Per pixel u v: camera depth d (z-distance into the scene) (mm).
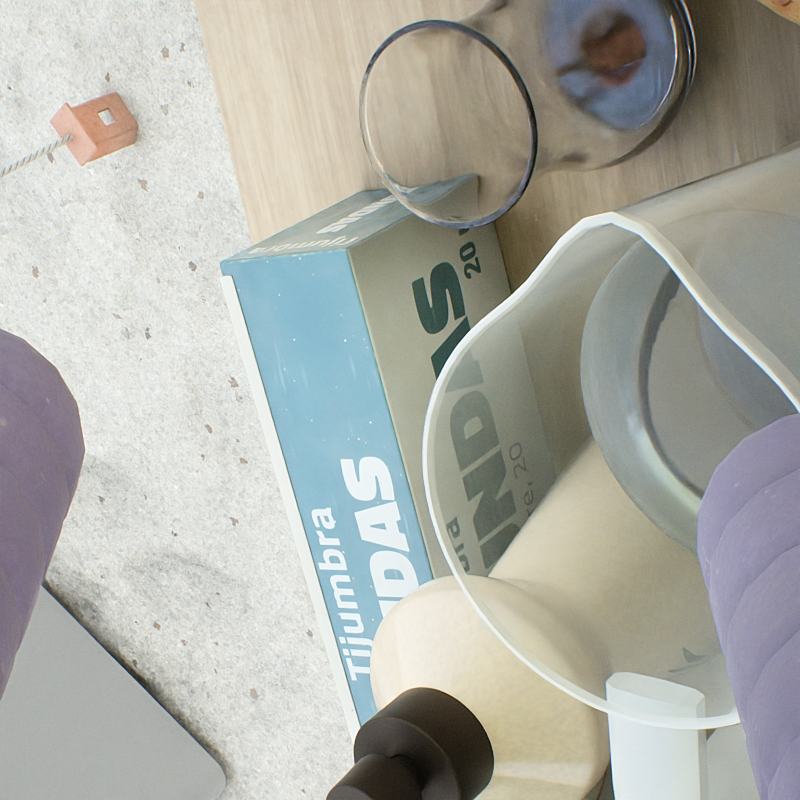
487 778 460
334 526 559
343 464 546
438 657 466
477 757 454
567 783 467
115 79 1708
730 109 506
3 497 90
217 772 1990
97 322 1854
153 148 1711
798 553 91
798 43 488
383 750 459
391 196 571
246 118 608
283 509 1804
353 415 536
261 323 543
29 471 94
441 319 545
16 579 90
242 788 2013
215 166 1680
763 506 96
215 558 1891
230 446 1813
